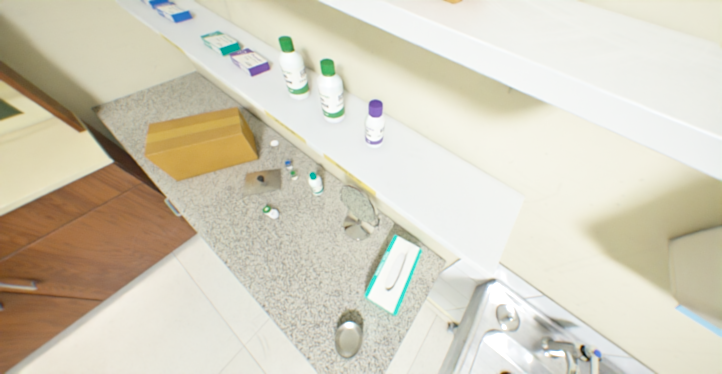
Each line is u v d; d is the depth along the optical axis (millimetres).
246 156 908
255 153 927
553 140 305
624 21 184
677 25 186
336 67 492
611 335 486
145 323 1183
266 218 801
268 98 470
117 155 996
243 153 890
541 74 124
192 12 665
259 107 464
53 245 874
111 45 977
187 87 1174
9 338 921
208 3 675
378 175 381
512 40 137
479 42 133
